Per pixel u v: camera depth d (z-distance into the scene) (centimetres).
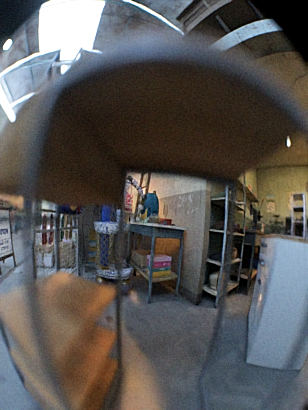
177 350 85.7
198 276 152.5
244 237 182.5
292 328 37.5
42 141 13.4
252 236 168.5
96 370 39.6
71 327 31.7
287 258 48.2
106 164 42.4
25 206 12.7
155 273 159.2
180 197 188.3
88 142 29.8
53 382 14.4
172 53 10.0
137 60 11.5
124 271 161.5
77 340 28.6
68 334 28.7
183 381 59.7
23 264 13.2
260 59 42.4
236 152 31.6
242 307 135.6
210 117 22.8
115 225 156.7
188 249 170.9
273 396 8.6
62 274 64.6
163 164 52.8
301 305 35.1
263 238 97.8
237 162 36.6
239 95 14.1
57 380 15.7
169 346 89.9
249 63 7.4
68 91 16.4
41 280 50.5
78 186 28.7
